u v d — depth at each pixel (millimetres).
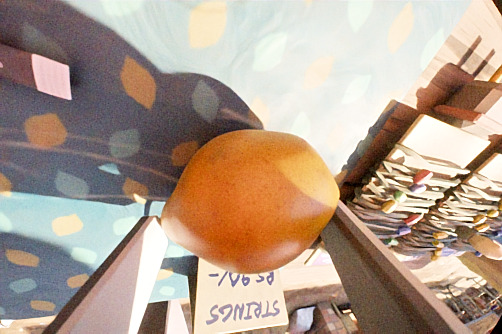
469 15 95
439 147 124
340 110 107
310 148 63
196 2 67
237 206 53
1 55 58
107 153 88
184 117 88
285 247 58
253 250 55
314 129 110
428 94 117
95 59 69
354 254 63
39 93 71
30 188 89
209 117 91
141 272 73
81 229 108
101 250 121
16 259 109
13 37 61
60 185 91
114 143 87
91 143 84
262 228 53
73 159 86
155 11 66
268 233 54
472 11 95
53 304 139
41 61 62
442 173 143
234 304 139
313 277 235
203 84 82
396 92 110
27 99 71
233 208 53
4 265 109
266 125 101
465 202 165
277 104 96
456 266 3772
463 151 133
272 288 162
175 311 254
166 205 84
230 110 91
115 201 104
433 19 92
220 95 86
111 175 95
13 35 61
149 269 79
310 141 114
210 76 81
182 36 71
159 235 90
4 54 59
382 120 119
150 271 79
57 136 80
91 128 81
